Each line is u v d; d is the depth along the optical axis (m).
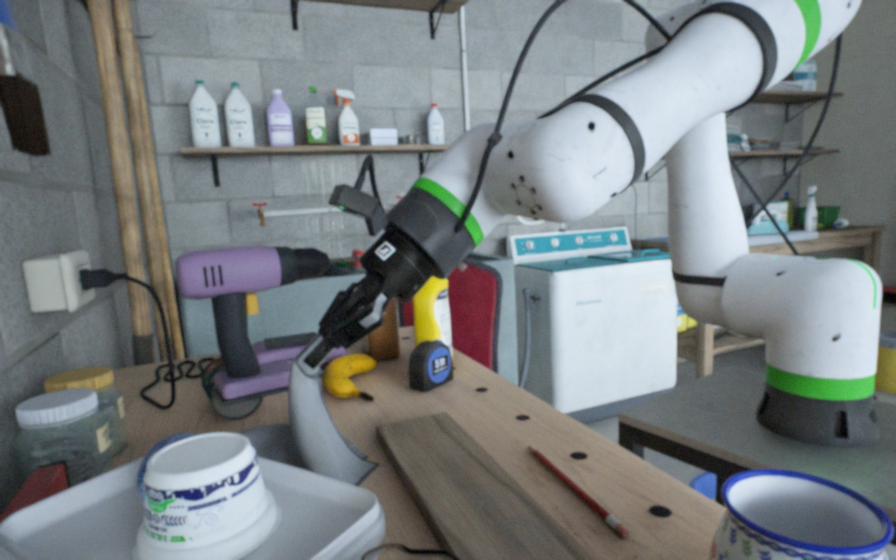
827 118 3.670
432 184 0.596
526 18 2.876
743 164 3.641
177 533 0.317
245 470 0.338
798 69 3.496
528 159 0.511
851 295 0.716
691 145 0.843
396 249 0.585
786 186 3.836
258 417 0.735
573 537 0.414
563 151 0.492
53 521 0.376
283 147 2.293
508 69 2.873
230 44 2.342
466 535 0.423
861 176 3.516
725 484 0.336
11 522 0.355
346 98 2.451
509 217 2.986
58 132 0.874
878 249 3.397
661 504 0.481
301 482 0.397
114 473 0.412
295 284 1.936
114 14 1.258
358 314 0.550
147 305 1.102
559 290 2.543
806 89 3.513
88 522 0.373
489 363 1.907
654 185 3.359
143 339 1.095
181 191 2.339
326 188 2.579
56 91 0.893
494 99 2.862
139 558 0.329
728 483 0.337
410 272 0.588
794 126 3.792
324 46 2.494
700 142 0.837
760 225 3.067
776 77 0.616
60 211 0.832
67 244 0.847
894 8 3.258
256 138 2.430
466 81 2.762
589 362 2.661
